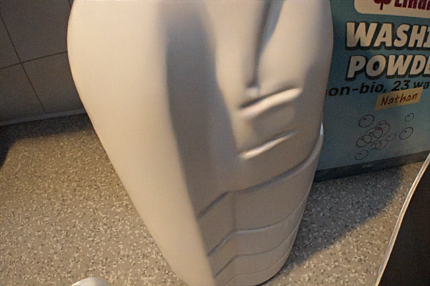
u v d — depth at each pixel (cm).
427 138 27.8
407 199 5.4
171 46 6.8
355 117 24.3
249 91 8.6
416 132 26.8
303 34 8.1
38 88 38.1
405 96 22.8
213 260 15.4
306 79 9.0
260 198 13.4
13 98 38.8
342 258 24.9
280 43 8.1
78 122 40.4
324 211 28.4
